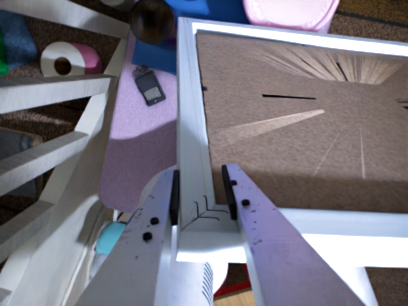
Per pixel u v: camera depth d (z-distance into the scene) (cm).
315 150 17.3
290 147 17.2
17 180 44.5
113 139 62.7
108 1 90.5
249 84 22.9
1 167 42.6
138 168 63.6
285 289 6.6
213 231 11.0
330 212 12.4
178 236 11.6
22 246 55.2
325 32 53.7
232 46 28.7
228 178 12.3
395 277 155.4
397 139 19.3
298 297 6.3
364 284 47.9
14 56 83.9
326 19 41.3
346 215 12.4
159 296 7.2
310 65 27.4
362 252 12.2
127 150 62.9
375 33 129.5
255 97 21.4
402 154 18.0
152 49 57.3
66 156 57.4
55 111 83.0
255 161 15.9
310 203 14.0
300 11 41.6
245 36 31.0
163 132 61.1
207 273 31.4
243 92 21.7
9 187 43.1
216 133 17.4
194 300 26.6
